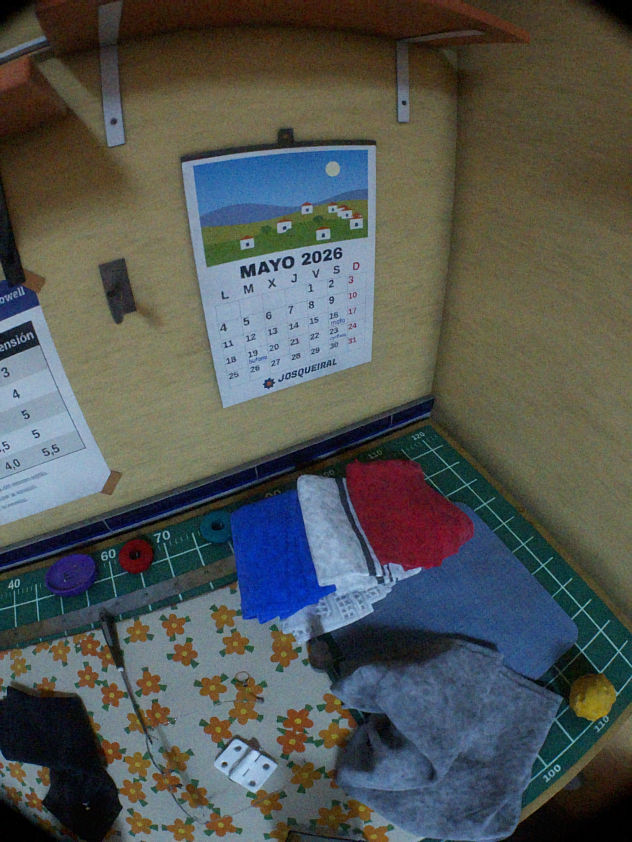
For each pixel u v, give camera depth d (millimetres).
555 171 388
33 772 267
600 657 391
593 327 431
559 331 486
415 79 425
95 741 337
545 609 469
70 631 464
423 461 720
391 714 350
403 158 498
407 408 793
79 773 277
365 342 657
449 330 708
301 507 580
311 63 366
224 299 506
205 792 304
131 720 371
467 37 312
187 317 502
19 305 379
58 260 379
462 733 330
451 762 301
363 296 603
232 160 404
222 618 501
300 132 421
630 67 204
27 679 386
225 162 402
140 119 332
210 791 306
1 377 410
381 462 640
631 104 239
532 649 426
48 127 284
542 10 245
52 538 566
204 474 666
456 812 257
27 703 347
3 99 128
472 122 466
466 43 340
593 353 443
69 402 480
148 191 387
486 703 376
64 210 351
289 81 373
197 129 368
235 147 401
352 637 474
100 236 390
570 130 336
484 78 401
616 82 237
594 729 309
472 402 712
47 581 508
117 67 277
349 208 507
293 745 362
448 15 244
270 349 583
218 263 474
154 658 447
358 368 691
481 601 496
